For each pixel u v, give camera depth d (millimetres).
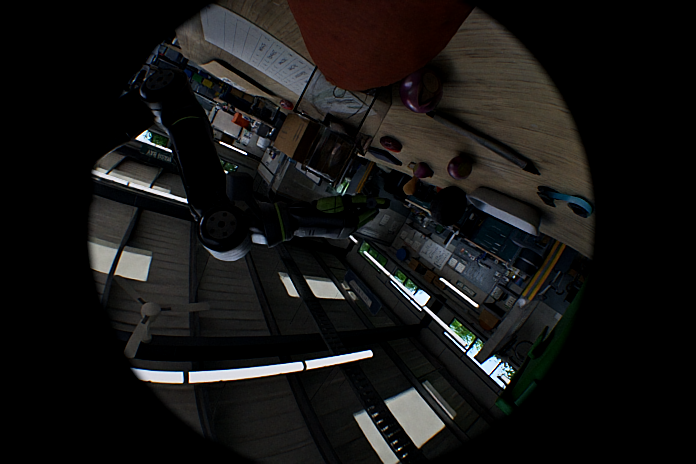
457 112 212
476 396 4931
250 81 588
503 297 3545
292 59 292
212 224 266
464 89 170
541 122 147
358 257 9218
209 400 2442
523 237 4651
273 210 300
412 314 6893
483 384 4918
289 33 223
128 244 3979
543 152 182
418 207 4472
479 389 4942
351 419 3178
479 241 5364
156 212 5282
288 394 3126
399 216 7633
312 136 656
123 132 319
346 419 3142
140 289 3297
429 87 162
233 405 2561
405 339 6228
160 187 7232
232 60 446
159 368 2416
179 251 4765
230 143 7171
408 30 61
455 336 4404
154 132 7729
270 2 174
